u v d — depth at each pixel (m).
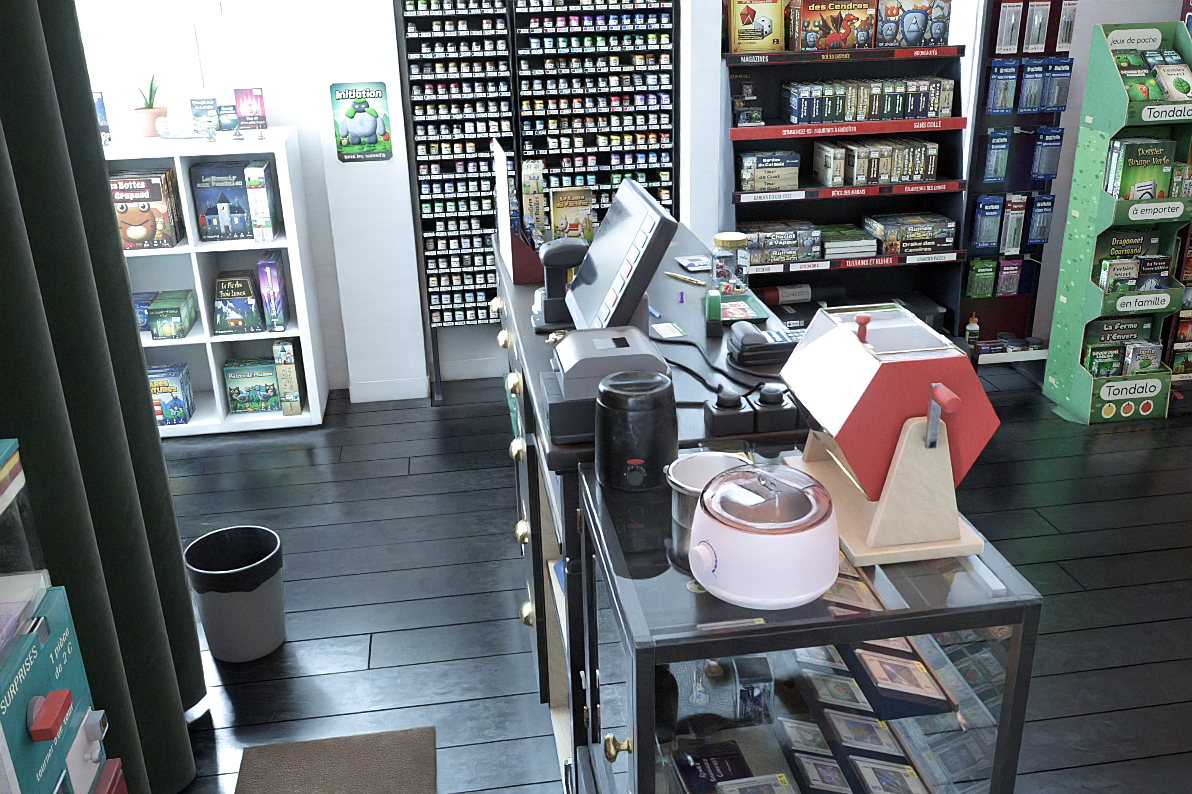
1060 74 4.126
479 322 4.453
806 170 4.498
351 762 2.496
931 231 4.299
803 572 1.235
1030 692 2.678
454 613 3.069
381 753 2.522
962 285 4.478
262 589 2.821
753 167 4.163
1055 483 3.717
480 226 4.387
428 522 3.572
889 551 1.334
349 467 3.980
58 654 1.274
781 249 4.232
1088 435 4.079
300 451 4.122
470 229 4.305
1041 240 4.378
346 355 4.673
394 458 4.044
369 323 4.452
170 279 4.398
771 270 4.231
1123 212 3.899
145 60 4.121
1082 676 2.732
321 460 4.042
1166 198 3.904
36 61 1.840
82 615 1.913
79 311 1.989
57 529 1.844
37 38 1.837
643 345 1.714
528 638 2.947
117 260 2.265
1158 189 3.896
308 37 4.182
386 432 4.269
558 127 4.304
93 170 2.177
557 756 2.506
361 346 4.483
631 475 1.517
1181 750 2.471
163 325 4.102
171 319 4.098
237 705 2.710
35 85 1.845
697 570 1.265
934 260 4.318
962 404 1.311
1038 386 4.543
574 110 4.194
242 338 4.145
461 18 4.173
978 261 4.407
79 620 1.912
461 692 2.735
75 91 2.113
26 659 1.183
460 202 4.272
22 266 1.708
